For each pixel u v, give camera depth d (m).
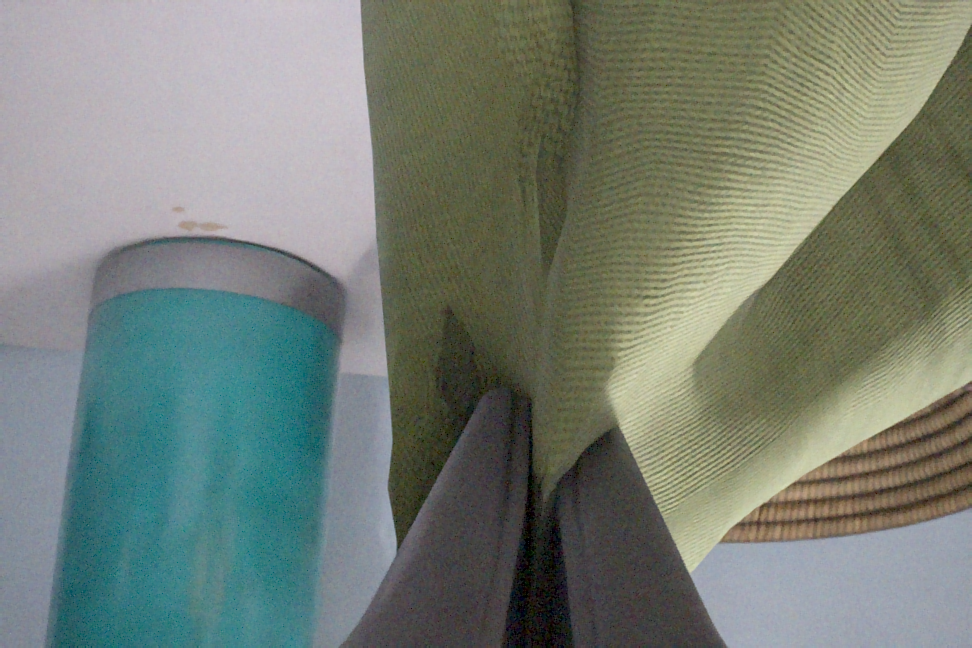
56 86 0.319
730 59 0.086
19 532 0.456
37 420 0.471
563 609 0.075
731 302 0.093
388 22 0.097
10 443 0.467
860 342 0.100
